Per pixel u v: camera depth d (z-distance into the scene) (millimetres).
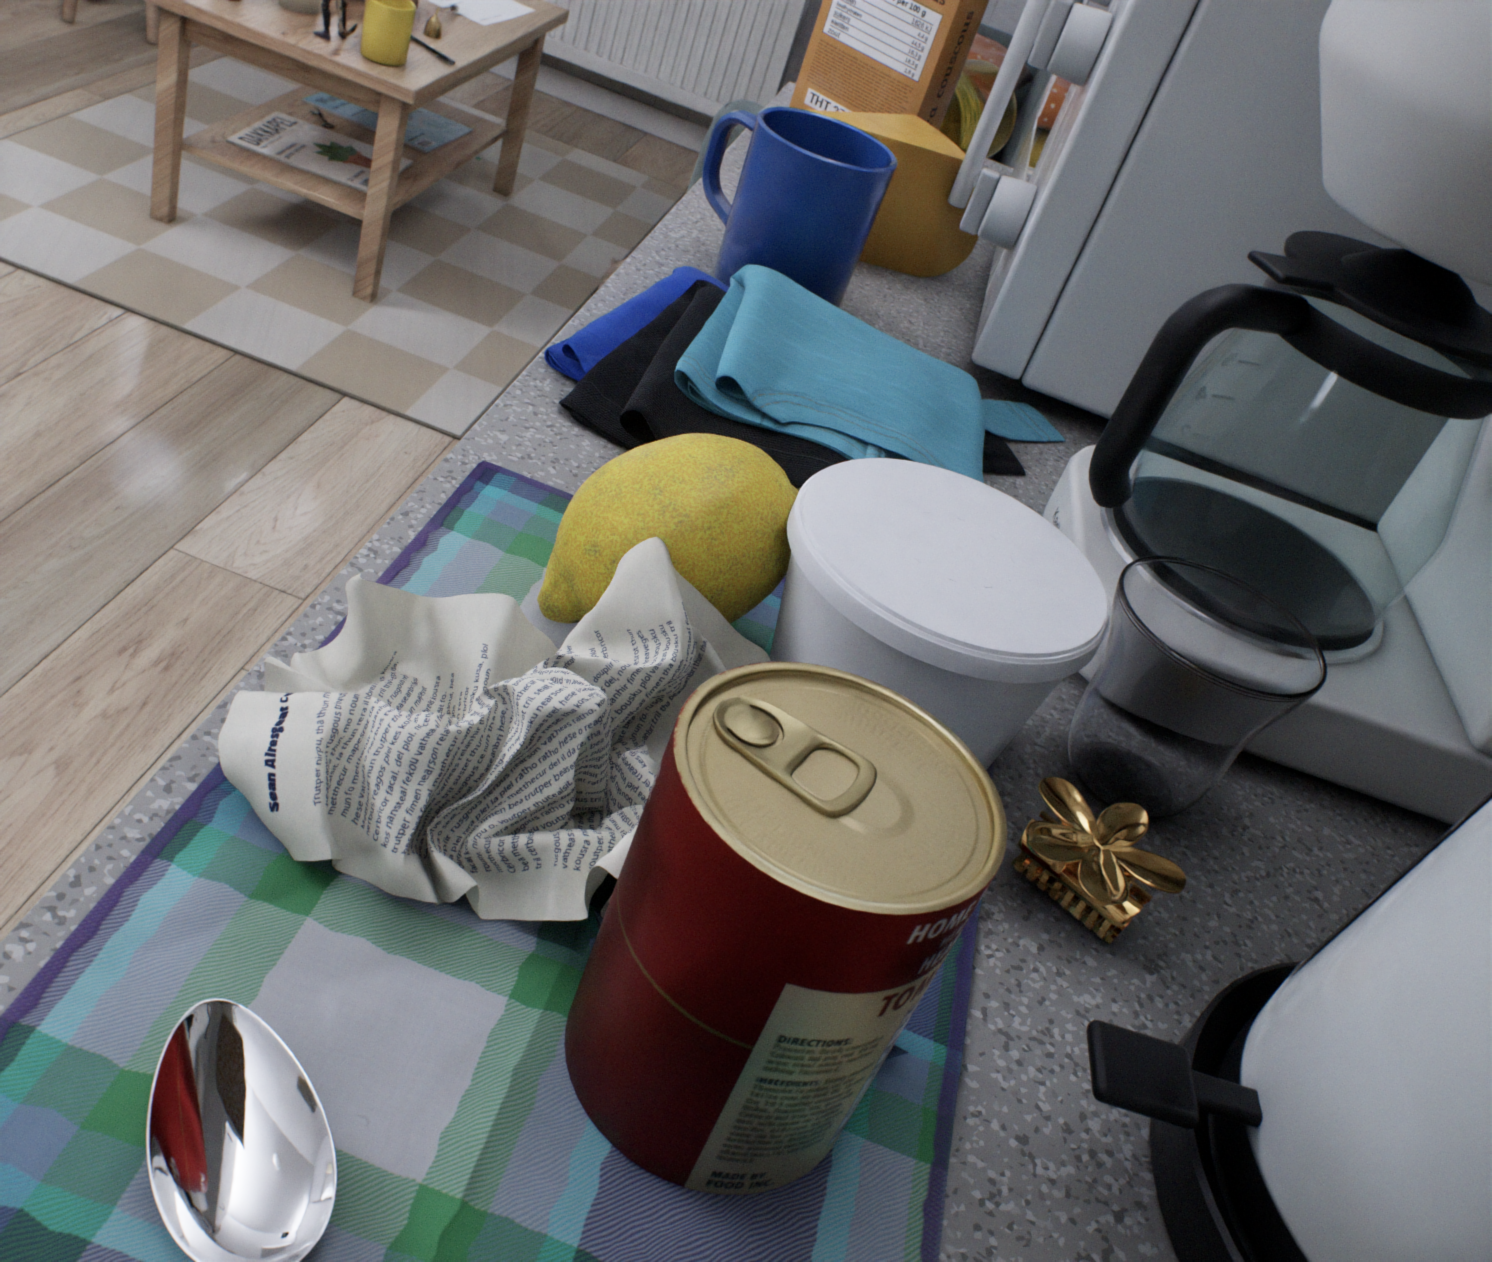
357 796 398
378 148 2402
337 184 2564
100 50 3121
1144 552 608
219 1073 329
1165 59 690
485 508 563
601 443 632
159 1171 308
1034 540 508
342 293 2566
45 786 1517
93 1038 339
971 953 450
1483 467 625
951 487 521
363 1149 337
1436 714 580
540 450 611
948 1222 371
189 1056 326
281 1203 319
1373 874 552
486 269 2825
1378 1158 341
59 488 1909
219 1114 326
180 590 1823
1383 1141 340
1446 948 338
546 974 392
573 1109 362
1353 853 559
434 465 2227
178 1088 322
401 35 2329
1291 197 711
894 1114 392
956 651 441
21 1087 324
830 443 654
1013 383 830
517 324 2678
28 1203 305
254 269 2537
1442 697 593
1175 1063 383
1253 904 514
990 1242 370
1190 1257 377
